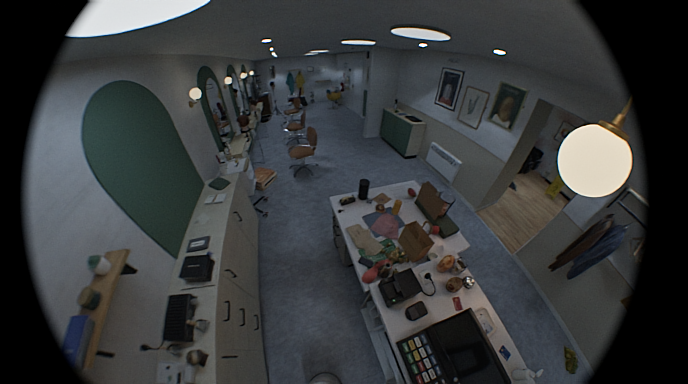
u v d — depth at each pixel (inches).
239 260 54.05
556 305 41.54
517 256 67.26
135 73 25.26
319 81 285.26
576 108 29.27
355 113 246.09
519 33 18.73
